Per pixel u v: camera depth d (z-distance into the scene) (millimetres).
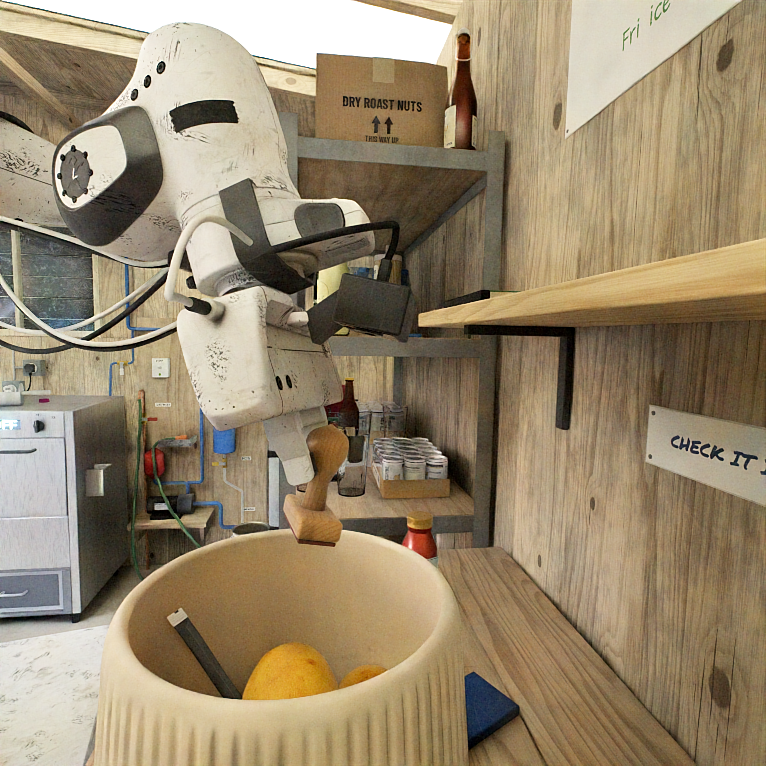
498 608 757
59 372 2520
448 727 273
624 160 628
